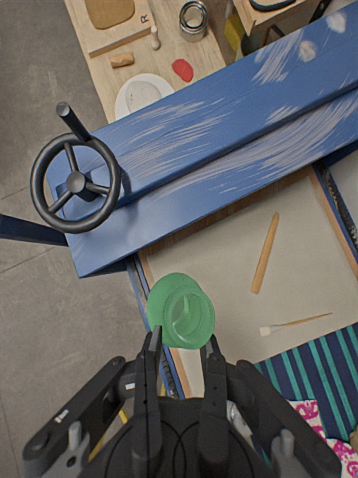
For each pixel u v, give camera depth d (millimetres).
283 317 495
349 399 472
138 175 289
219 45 647
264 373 481
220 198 308
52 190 315
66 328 1334
